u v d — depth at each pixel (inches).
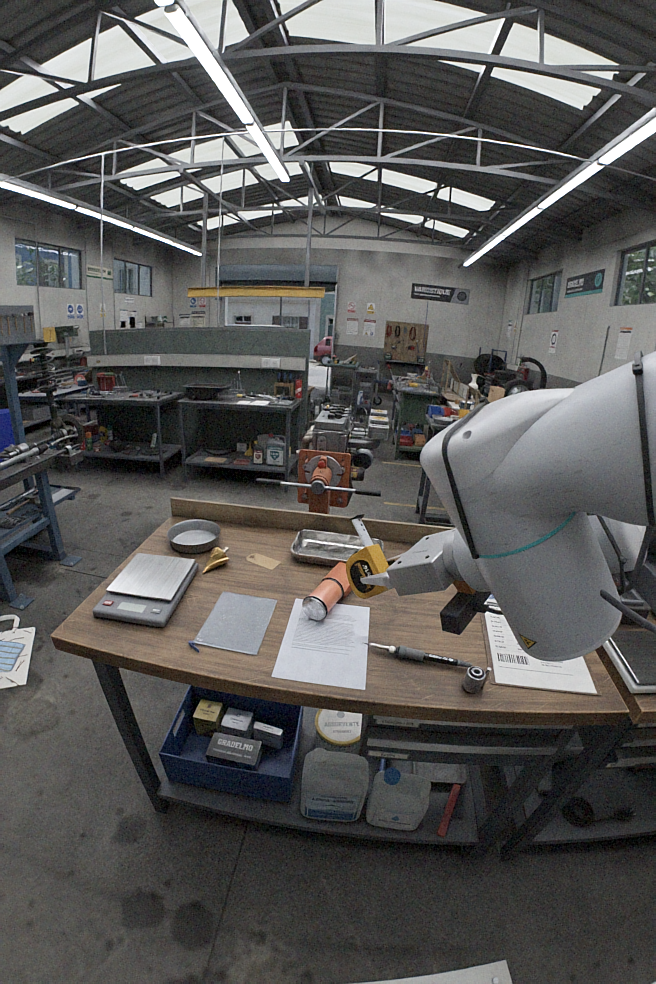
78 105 120.23
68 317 254.16
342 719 47.91
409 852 41.39
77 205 179.91
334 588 33.56
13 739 49.52
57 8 67.66
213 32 98.90
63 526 114.16
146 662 26.87
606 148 93.66
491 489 10.19
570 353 225.49
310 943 31.23
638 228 145.47
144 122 148.06
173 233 330.88
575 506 8.92
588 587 10.38
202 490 146.74
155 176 209.35
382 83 121.99
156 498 137.81
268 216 333.25
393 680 26.94
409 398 183.82
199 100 139.12
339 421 77.25
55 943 26.69
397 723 29.08
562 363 236.95
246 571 38.71
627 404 7.27
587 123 104.97
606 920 30.08
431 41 93.57
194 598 34.20
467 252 345.47
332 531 46.58
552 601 10.60
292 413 159.71
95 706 58.54
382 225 346.75
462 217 210.11
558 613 10.64
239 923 32.71
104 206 233.10
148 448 157.91
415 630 31.99
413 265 358.59
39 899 30.54
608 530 11.46
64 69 96.14
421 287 366.04
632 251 157.02
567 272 224.94
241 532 45.93
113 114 134.60
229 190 258.89
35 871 33.37
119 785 46.73
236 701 51.53
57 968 24.39
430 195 241.57
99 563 97.83
